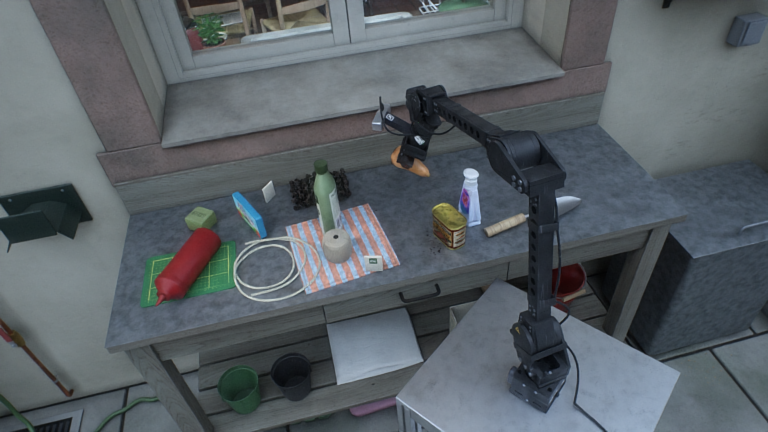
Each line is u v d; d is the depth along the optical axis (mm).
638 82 1741
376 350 1826
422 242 1416
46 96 1309
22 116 1326
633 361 1198
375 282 1321
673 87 1793
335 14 1659
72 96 1324
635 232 1435
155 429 1970
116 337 1241
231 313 1275
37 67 1260
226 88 1616
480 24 1786
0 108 1300
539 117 1707
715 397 1935
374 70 1651
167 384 1400
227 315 1271
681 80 1781
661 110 1848
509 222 1410
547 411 1120
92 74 1290
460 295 2031
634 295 1687
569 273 1938
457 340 1268
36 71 1265
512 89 1623
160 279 1264
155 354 1314
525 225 1442
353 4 1652
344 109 1506
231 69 1666
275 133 1521
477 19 1787
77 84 1297
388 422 1940
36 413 2047
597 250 1497
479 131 1050
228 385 1726
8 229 1371
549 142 1724
